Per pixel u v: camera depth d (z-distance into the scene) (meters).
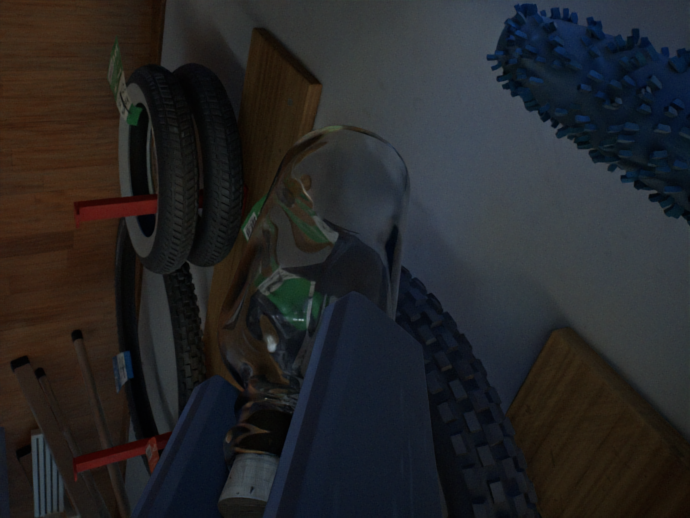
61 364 1.786
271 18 0.810
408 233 0.569
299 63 0.736
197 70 0.879
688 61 0.281
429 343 0.432
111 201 0.808
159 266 0.850
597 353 0.396
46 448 1.581
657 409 0.361
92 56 1.333
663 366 0.356
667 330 0.353
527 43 0.352
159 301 1.482
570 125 0.332
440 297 0.533
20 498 2.035
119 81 0.965
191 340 1.042
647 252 0.361
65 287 1.641
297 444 0.090
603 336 0.391
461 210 0.503
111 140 1.462
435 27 0.517
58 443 1.518
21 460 1.863
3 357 1.683
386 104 0.588
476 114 0.480
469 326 0.502
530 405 0.424
